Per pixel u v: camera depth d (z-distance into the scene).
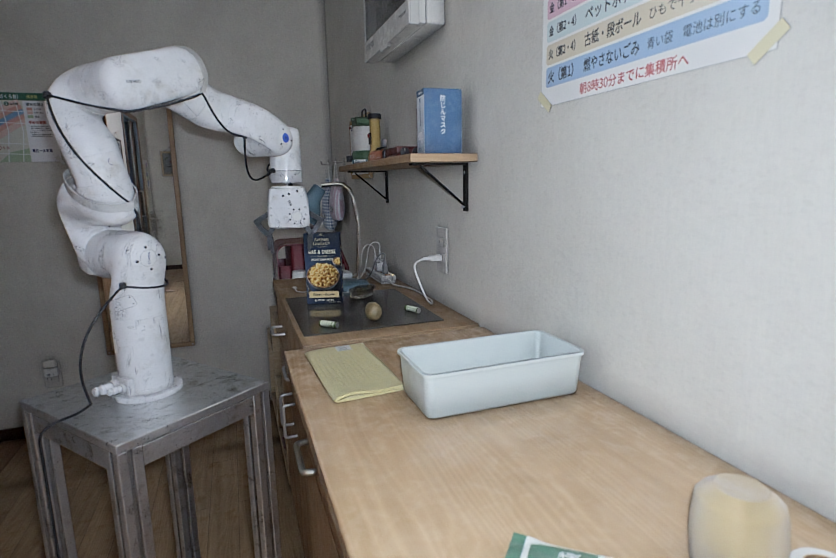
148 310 0.953
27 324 2.591
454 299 1.434
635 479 0.612
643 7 0.718
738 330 0.621
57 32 2.440
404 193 1.773
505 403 0.811
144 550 0.855
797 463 0.566
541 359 0.811
